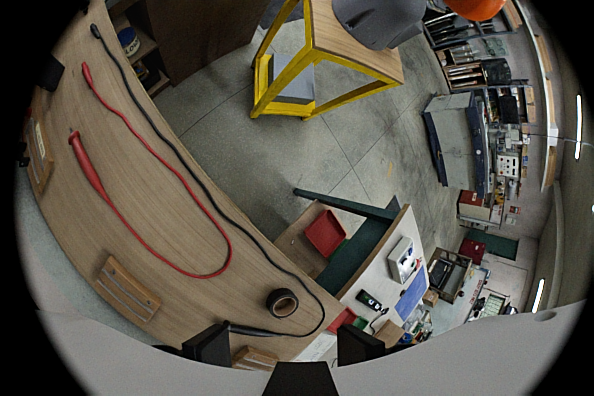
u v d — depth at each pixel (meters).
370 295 0.452
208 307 0.199
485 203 2.615
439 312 2.110
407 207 0.503
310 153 1.210
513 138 1.170
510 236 3.184
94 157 0.103
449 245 3.266
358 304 0.453
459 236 3.757
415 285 0.647
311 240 0.944
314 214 0.933
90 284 0.098
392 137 1.626
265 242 0.231
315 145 1.220
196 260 0.188
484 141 1.281
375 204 1.608
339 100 0.781
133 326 0.132
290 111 0.956
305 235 0.881
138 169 0.141
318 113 0.970
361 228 0.638
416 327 1.009
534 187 1.981
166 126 0.151
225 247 0.205
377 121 1.494
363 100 1.384
